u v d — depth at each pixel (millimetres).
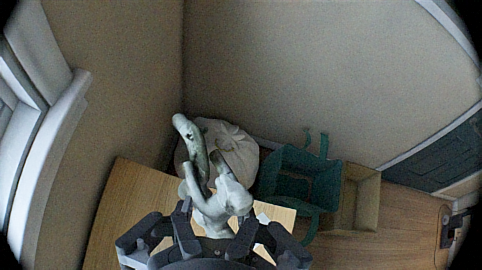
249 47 810
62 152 298
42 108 238
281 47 771
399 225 1368
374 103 865
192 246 130
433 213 1466
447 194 1476
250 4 645
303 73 852
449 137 843
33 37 165
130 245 128
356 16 564
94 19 292
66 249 342
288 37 724
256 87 1002
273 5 628
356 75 772
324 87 884
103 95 418
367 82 781
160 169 1174
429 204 1500
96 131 428
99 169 480
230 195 165
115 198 494
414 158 1131
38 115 233
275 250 173
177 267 92
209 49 865
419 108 779
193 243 134
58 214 315
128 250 125
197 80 1057
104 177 517
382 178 1492
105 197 488
